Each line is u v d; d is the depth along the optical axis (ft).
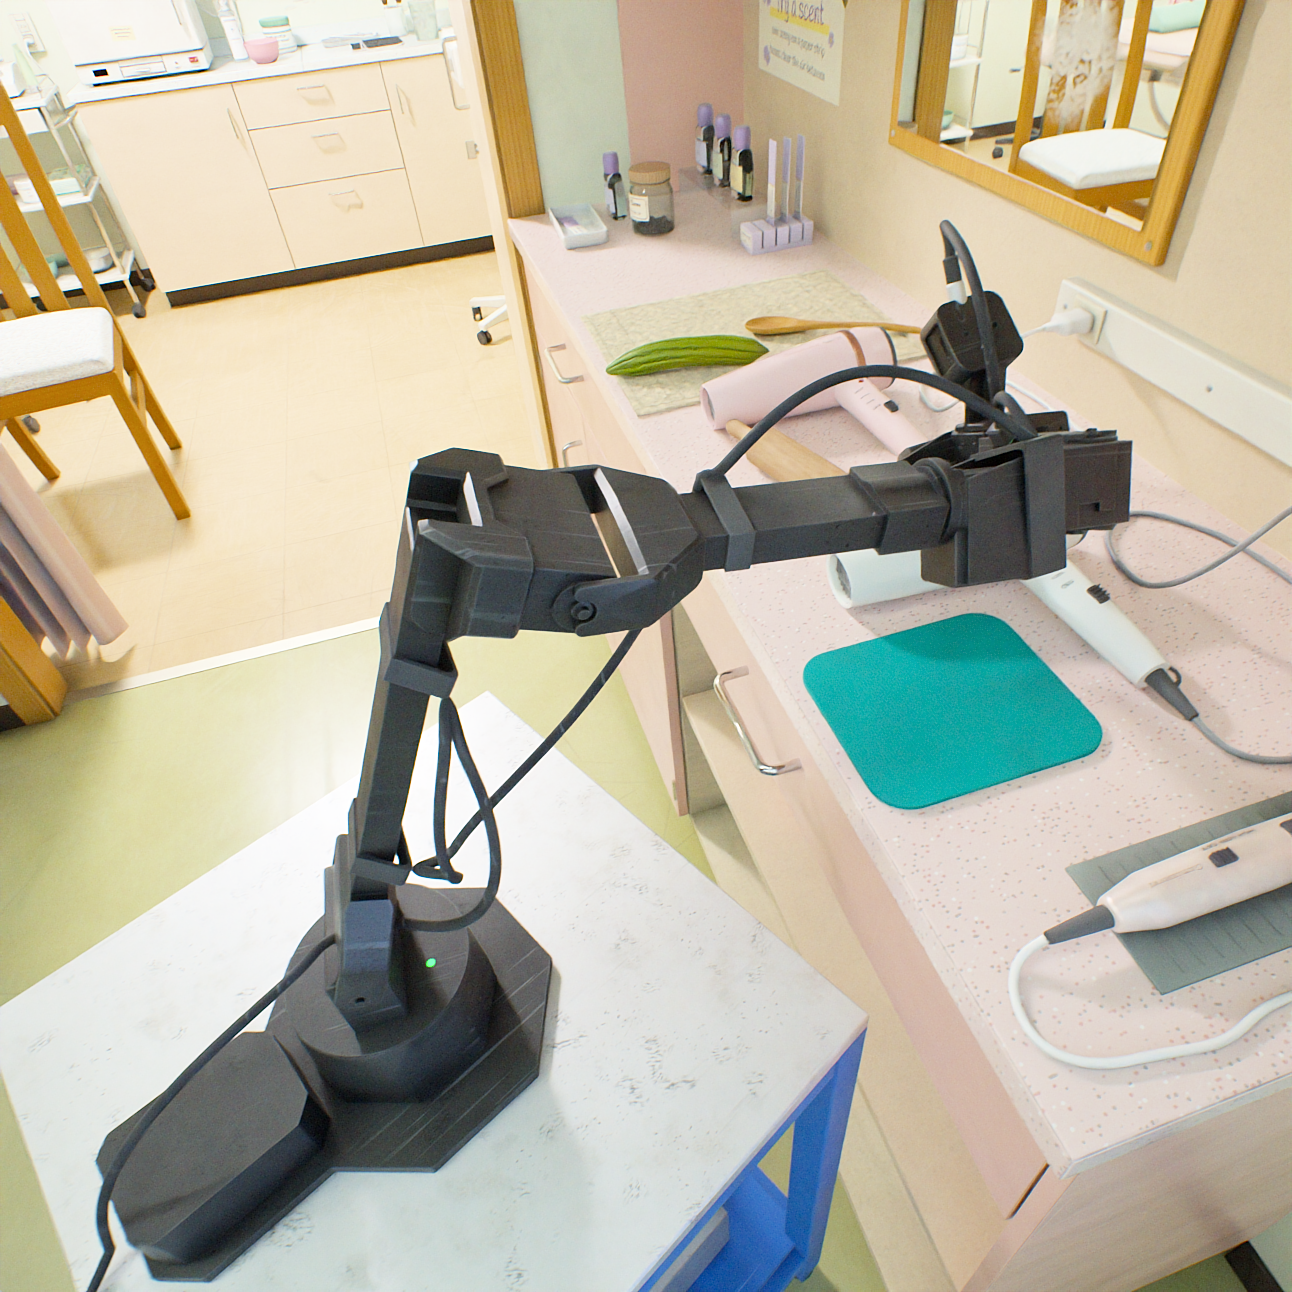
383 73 11.114
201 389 10.237
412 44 11.159
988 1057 1.591
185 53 10.536
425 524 1.167
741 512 1.384
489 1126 1.917
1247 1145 1.829
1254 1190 2.379
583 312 4.022
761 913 4.450
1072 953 1.637
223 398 10.018
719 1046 2.007
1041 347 3.149
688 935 2.214
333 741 5.977
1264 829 1.649
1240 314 2.356
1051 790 1.908
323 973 1.920
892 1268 3.328
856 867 2.186
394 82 11.208
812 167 4.457
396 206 12.114
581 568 1.224
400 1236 1.777
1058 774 1.937
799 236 4.395
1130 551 2.483
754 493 1.447
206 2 11.264
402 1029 1.815
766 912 4.452
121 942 2.317
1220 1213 2.489
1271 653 2.156
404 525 1.298
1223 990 1.567
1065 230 2.891
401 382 9.986
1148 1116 1.427
